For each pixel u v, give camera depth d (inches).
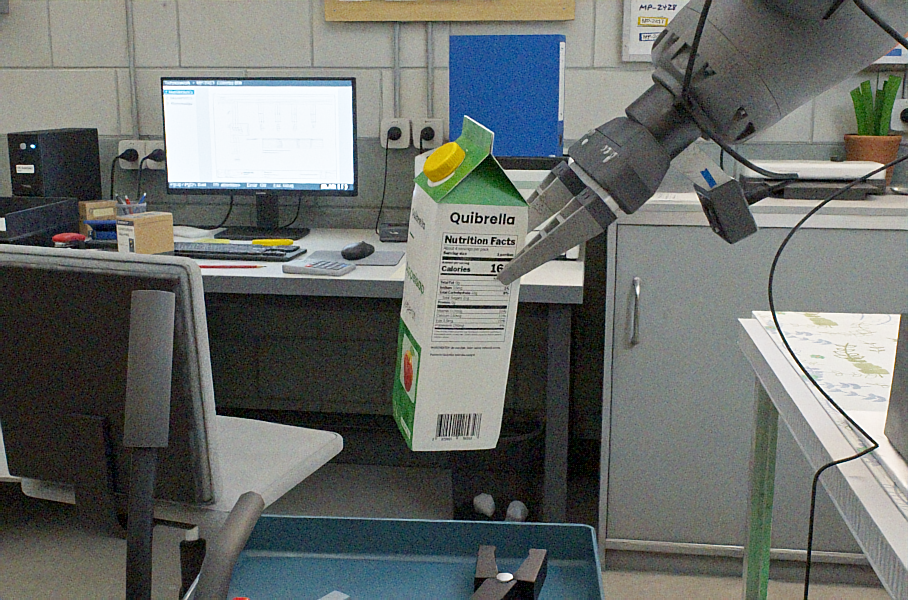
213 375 126.13
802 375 55.74
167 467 66.85
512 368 120.74
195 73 118.87
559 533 34.79
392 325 121.70
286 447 79.74
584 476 122.18
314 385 124.58
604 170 26.69
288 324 123.46
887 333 64.99
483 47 101.19
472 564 34.92
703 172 28.61
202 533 106.69
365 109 117.01
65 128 116.90
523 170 96.83
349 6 113.53
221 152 111.83
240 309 123.92
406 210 118.68
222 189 112.71
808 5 24.86
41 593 94.21
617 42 111.77
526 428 118.92
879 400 51.43
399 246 106.79
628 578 97.28
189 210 122.28
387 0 112.53
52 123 122.48
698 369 93.88
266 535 35.53
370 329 122.17
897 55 104.89
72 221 105.65
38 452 70.42
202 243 103.40
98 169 118.86
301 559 35.26
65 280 65.44
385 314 121.54
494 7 111.43
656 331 93.71
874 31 25.82
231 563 27.62
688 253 91.90
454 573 34.28
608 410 95.37
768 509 71.96
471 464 111.71
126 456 67.79
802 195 93.89
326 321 122.73
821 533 95.39
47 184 108.98
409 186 118.07
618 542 97.87
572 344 115.77
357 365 123.31
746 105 26.82
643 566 98.82
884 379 55.03
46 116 122.40
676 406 94.86
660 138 27.80
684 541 97.37
